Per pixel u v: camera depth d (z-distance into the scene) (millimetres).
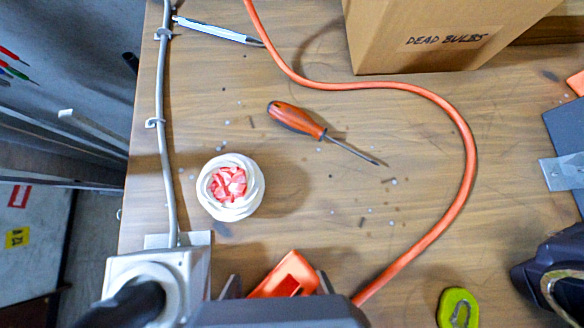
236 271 218
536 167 252
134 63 334
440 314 207
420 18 200
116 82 493
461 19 204
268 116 261
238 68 276
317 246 225
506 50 292
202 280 195
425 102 270
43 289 837
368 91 272
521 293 213
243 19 296
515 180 247
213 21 294
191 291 171
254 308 124
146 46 282
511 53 291
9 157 174
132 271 165
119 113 623
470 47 240
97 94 531
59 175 214
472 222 234
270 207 234
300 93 269
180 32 288
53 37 371
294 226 230
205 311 122
